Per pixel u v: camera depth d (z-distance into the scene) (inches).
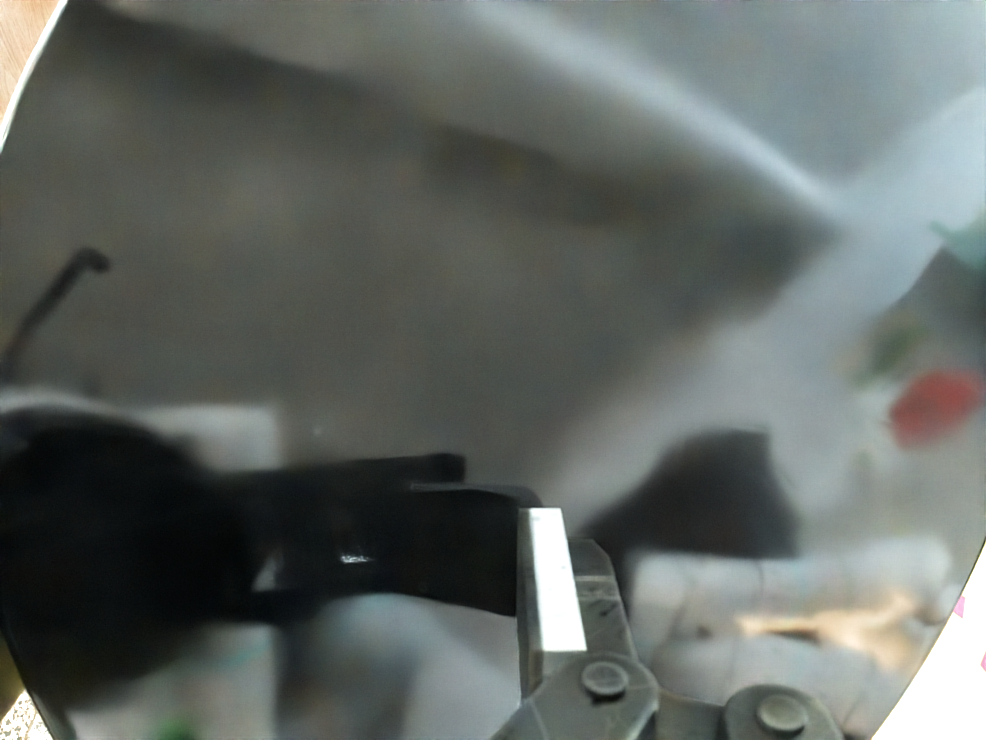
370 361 4.25
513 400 4.64
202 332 3.87
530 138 4.42
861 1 5.17
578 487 4.92
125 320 3.70
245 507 4.08
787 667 6.08
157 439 3.84
